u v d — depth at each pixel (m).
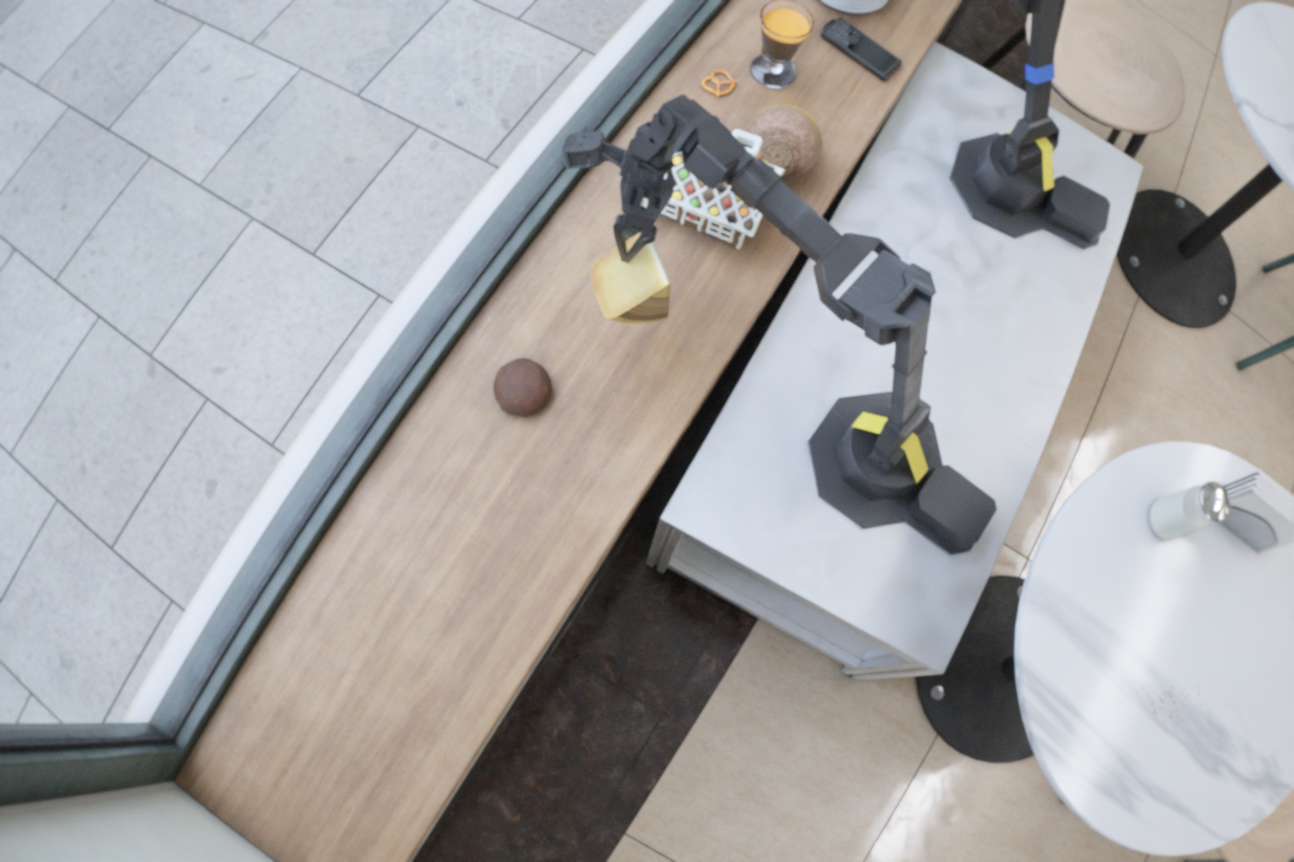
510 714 1.678
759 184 1.013
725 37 1.485
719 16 1.496
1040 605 1.136
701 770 1.752
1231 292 2.084
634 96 1.413
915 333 1.015
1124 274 2.081
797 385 1.414
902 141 1.538
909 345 1.023
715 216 1.317
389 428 1.268
